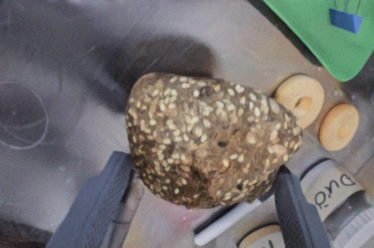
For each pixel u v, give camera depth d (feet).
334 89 0.809
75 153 0.697
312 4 0.632
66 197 0.764
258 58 0.688
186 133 0.448
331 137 0.861
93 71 0.602
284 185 0.521
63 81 0.594
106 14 0.546
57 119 0.636
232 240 1.092
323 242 0.360
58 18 0.519
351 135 0.890
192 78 0.468
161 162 0.480
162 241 0.977
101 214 0.400
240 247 1.090
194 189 0.479
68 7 0.514
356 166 1.086
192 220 0.948
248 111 0.437
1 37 0.496
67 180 0.734
